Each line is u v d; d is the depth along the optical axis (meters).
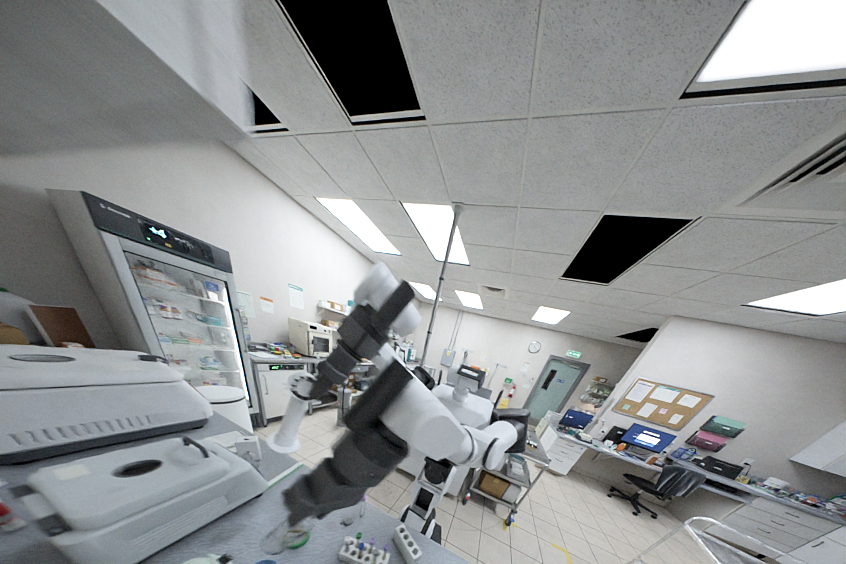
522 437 0.601
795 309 1.735
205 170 1.628
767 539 2.350
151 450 0.471
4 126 0.159
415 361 5.928
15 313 1.056
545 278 2.407
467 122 1.027
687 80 0.710
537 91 0.840
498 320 5.167
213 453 0.533
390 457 0.220
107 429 0.606
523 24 0.688
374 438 0.209
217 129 0.102
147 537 0.392
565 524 2.140
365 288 0.318
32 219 1.160
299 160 1.615
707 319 2.292
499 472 1.827
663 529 2.551
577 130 0.932
